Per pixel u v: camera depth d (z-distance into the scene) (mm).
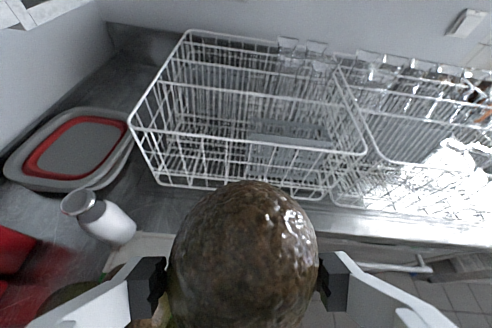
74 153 503
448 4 641
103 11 717
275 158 476
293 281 64
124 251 403
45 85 557
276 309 63
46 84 560
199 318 64
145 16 722
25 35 493
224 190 84
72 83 643
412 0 639
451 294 1256
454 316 1182
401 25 695
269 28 728
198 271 65
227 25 729
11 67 472
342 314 1121
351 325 1094
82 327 60
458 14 661
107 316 67
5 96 467
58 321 55
